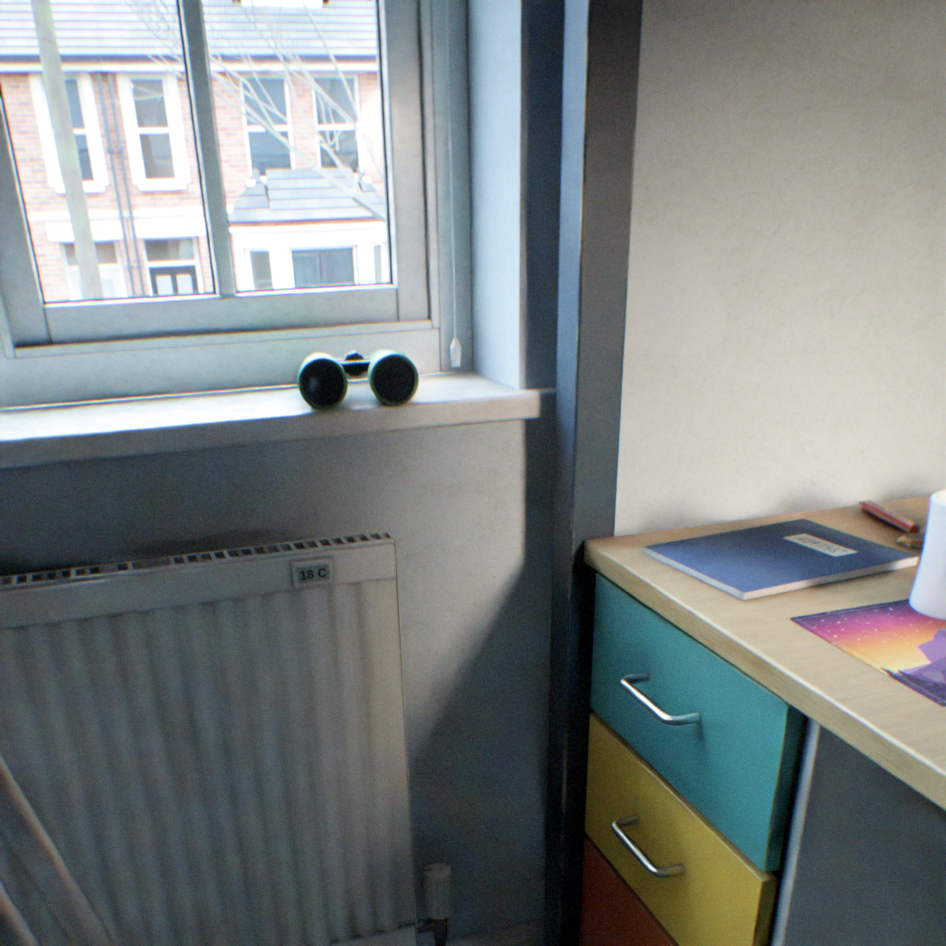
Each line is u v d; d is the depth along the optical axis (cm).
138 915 130.4
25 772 117.4
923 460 143.7
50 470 109.7
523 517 129.1
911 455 142.7
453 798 146.0
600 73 99.2
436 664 135.1
